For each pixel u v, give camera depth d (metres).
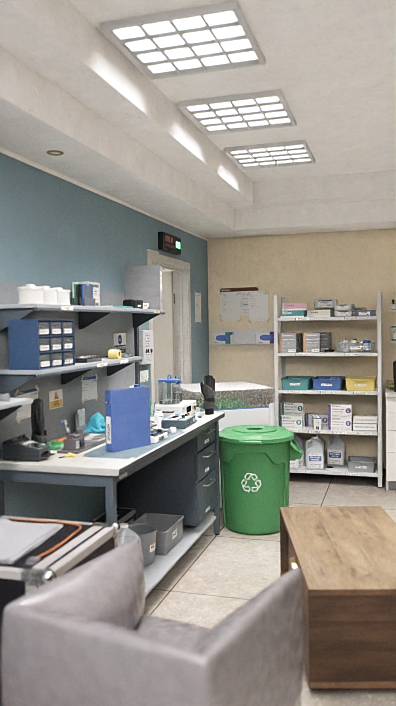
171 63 3.173
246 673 1.756
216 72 3.364
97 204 4.338
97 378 4.243
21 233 3.453
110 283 4.533
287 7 2.683
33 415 3.294
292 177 5.818
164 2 2.625
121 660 1.691
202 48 3.052
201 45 2.970
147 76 3.403
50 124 2.924
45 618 1.830
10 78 2.620
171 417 4.107
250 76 3.425
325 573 2.818
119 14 2.720
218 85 3.547
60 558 2.476
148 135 3.781
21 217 3.453
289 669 2.046
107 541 2.782
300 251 6.603
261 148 4.720
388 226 6.194
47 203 3.713
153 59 3.170
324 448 6.471
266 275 6.716
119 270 4.682
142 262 5.110
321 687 2.669
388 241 6.350
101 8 2.667
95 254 4.307
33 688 1.841
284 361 6.665
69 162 3.589
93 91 3.058
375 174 5.651
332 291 6.529
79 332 4.006
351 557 3.005
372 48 3.098
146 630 2.249
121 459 3.125
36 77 2.810
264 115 3.999
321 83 3.541
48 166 3.671
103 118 3.457
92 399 4.176
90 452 3.308
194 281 6.437
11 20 2.338
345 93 3.702
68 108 3.086
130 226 4.880
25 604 1.936
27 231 3.509
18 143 3.202
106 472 2.936
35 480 3.072
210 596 3.670
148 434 3.479
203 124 4.206
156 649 1.647
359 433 6.043
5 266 3.310
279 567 4.090
